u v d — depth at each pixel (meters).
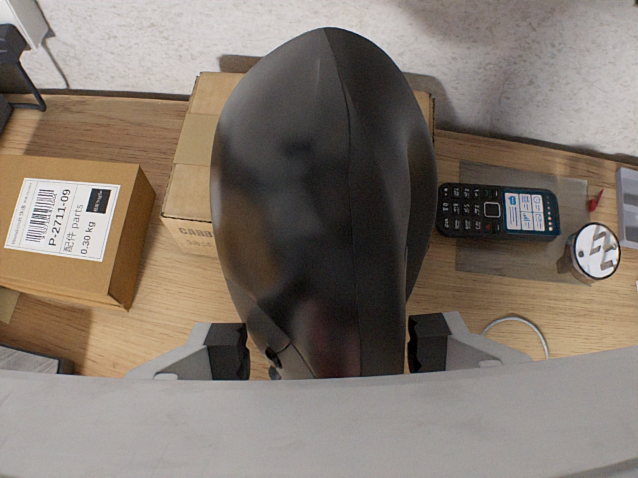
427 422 0.088
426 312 0.485
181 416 0.093
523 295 0.490
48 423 0.088
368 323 0.111
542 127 0.544
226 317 0.483
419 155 0.144
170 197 0.429
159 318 0.481
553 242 0.510
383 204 0.099
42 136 0.557
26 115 0.569
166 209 0.425
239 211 0.121
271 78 0.124
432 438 0.084
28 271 0.432
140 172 0.477
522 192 0.506
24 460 0.077
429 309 0.486
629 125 0.504
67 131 0.559
